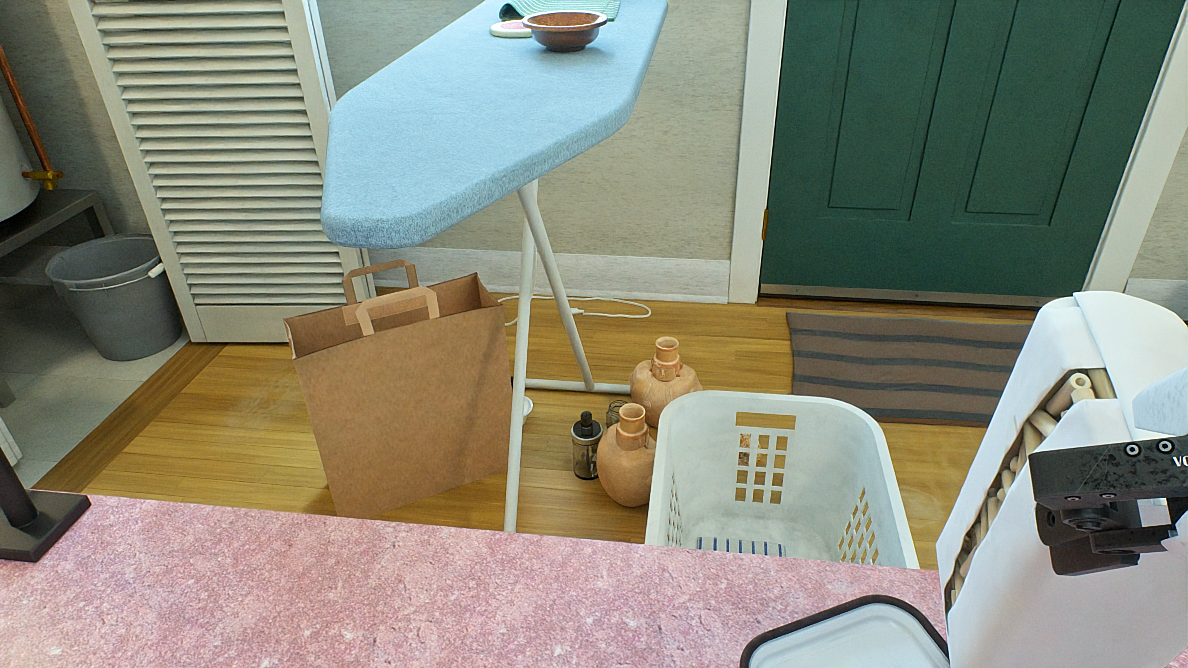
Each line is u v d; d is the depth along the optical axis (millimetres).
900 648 478
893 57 1847
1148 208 1934
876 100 1906
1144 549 215
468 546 564
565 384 1886
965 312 2161
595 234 2206
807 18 1825
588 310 2228
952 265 2106
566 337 2108
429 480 1581
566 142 823
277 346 2102
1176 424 189
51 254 2377
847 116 1936
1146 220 1951
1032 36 1782
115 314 1965
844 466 1411
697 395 1431
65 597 533
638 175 2093
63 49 2023
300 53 1677
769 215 2102
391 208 668
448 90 991
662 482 1239
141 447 1755
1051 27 1766
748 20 1845
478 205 718
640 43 1199
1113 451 189
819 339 2053
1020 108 1869
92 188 2242
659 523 1168
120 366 2036
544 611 514
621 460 1494
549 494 1599
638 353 2034
